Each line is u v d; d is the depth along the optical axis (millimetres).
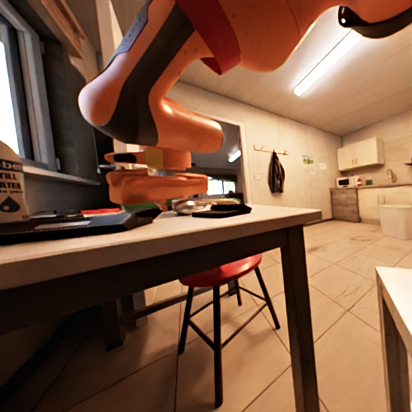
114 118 172
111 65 163
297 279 287
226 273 466
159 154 291
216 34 158
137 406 411
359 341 557
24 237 144
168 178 329
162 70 163
